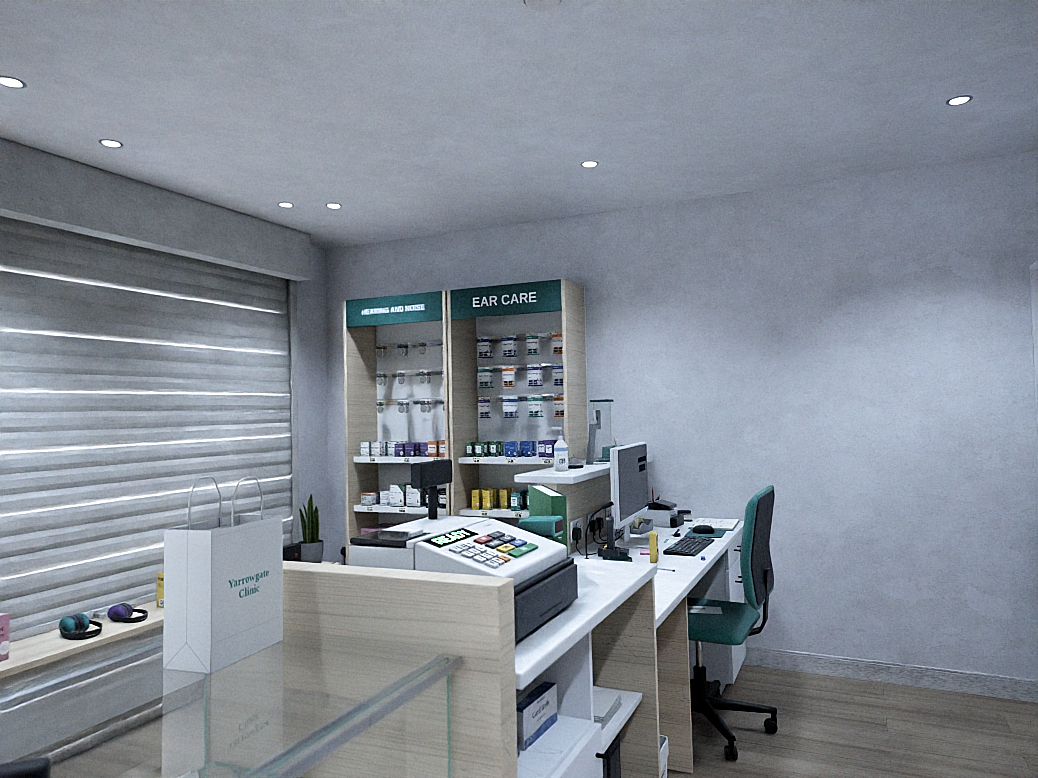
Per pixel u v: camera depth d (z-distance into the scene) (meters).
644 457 3.506
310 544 4.385
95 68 2.418
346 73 2.468
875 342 3.660
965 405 3.501
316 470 4.896
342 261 4.995
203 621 1.167
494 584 1.228
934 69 2.558
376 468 4.780
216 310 4.146
